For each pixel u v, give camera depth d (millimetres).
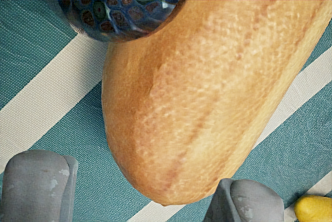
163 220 435
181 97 242
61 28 275
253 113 258
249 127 264
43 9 263
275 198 109
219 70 239
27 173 97
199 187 271
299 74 389
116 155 264
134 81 247
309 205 495
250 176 451
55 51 283
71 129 324
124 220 411
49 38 276
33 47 275
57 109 309
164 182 263
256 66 241
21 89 288
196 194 273
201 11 227
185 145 255
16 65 277
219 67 238
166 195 268
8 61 273
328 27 369
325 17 245
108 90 258
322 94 419
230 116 253
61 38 279
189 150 257
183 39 232
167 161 257
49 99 302
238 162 278
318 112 434
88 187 366
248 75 243
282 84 258
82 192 367
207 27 228
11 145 311
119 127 256
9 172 97
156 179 261
